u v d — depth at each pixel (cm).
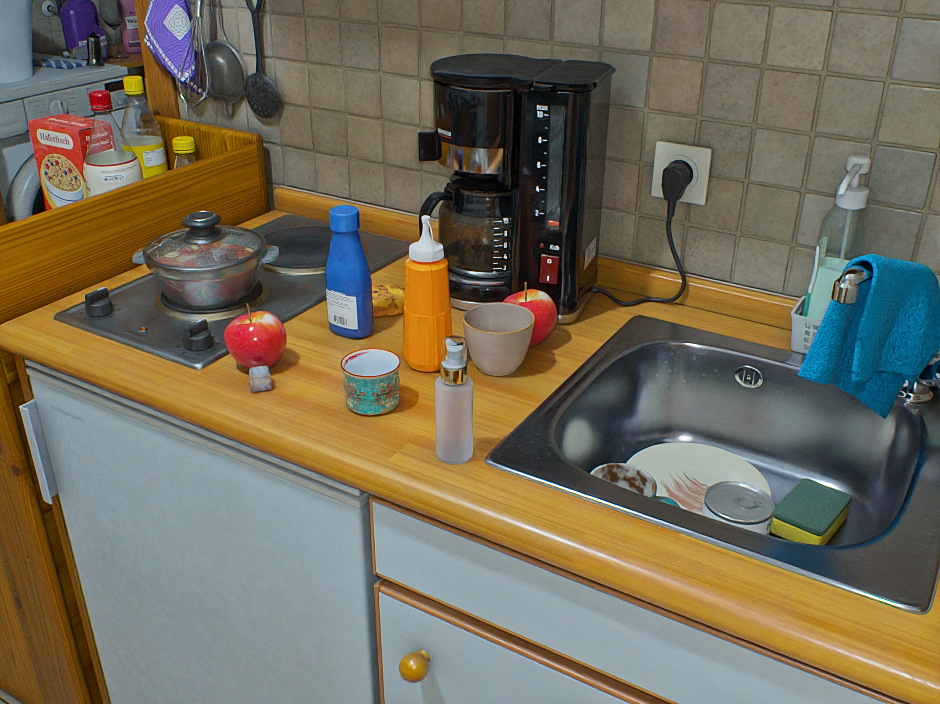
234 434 108.8
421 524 100.6
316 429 106.2
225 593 127.5
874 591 82.8
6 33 264.7
